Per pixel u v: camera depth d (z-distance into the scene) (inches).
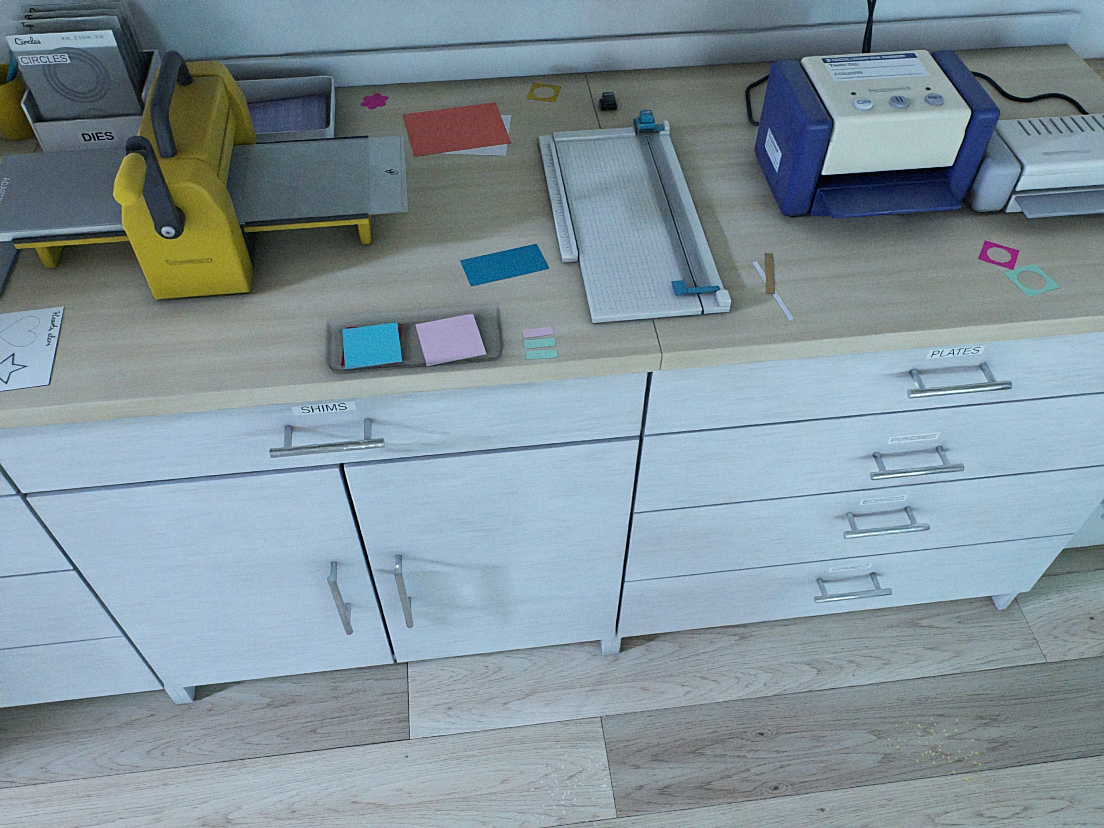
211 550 52.34
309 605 58.28
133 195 34.77
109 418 40.87
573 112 54.60
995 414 51.81
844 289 45.03
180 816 63.04
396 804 63.67
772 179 48.83
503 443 48.26
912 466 54.79
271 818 63.01
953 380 48.97
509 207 48.86
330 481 48.88
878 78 46.18
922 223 48.30
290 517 50.88
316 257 46.19
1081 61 58.76
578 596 61.75
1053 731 67.31
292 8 52.96
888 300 44.56
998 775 65.27
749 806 63.78
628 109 54.85
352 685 69.12
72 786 64.25
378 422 45.75
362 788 64.33
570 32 56.15
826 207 46.33
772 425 50.03
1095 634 72.24
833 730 67.22
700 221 48.25
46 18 47.23
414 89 56.03
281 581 55.74
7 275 44.93
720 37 56.71
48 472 45.51
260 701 68.27
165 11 52.20
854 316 43.84
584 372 42.48
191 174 39.58
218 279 43.23
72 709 67.75
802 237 47.50
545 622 63.97
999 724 67.61
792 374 46.93
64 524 48.84
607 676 69.70
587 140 51.98
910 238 47.52
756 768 65.43
